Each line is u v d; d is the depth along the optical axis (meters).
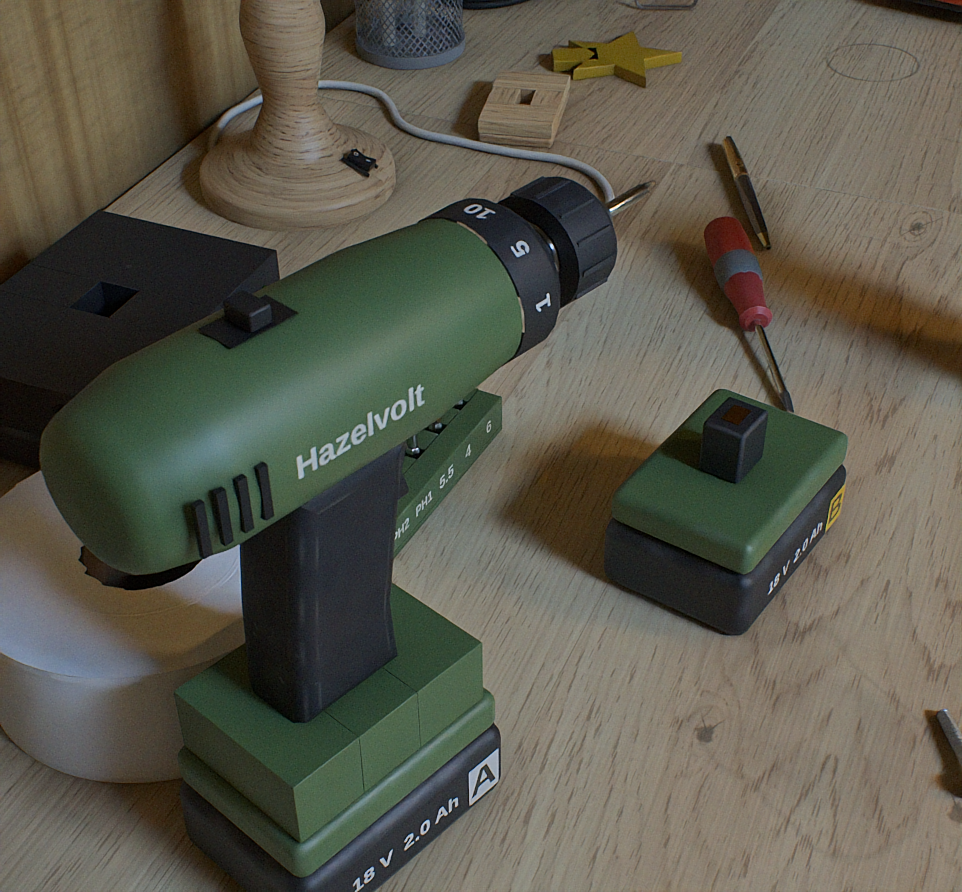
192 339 0.409
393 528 0.484
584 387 0.791
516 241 0.463
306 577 0.461
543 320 0.473
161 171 0.981
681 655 0.638
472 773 0.558
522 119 0.999
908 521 0.705
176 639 0.564
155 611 0.575
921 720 0.610
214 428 0.391
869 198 0.947
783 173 0.973
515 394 0.786
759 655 0.638
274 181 0.921
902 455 0.744
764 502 0.634
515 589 0.671
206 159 0.961
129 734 0.569
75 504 0.399
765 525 0.623
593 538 0.697
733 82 1.081
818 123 1.028
